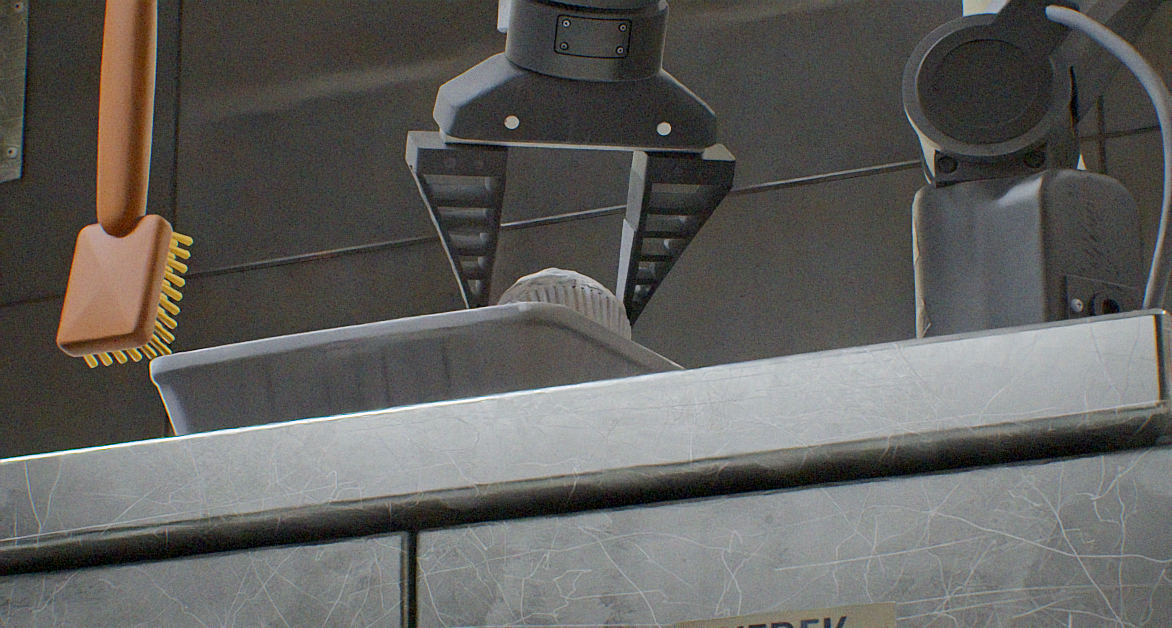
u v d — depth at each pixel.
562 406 1.175
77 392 2.098
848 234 1.891
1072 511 1.105
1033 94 1.244
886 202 1.887
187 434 1.374
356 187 2.049
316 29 2.096
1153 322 1.087
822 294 1.888
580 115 1.352
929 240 1.255
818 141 1.917
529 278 1.387
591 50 1.331
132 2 1.860
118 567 1.267
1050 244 1.211
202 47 2.132
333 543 1.228
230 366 1.361
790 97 1.933
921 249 1.260
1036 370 1.100
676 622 1.157
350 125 2.064
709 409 1.149
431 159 1.353
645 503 1.196
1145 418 1.082
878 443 1.118
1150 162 1.823
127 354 2.089
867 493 1.139
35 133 2.172
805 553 1.143
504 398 1.186
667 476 1.155
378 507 1.200
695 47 1.971
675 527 1.168
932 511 1.127
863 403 1.124
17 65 2.189
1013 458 1.134
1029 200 1.220
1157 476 1.095
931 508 1.127
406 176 2.035
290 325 2.041
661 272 1.399
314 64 2.089
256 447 1.226
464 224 1.370
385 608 1.210
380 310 2.016
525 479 1.173
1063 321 1.102
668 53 1.978
